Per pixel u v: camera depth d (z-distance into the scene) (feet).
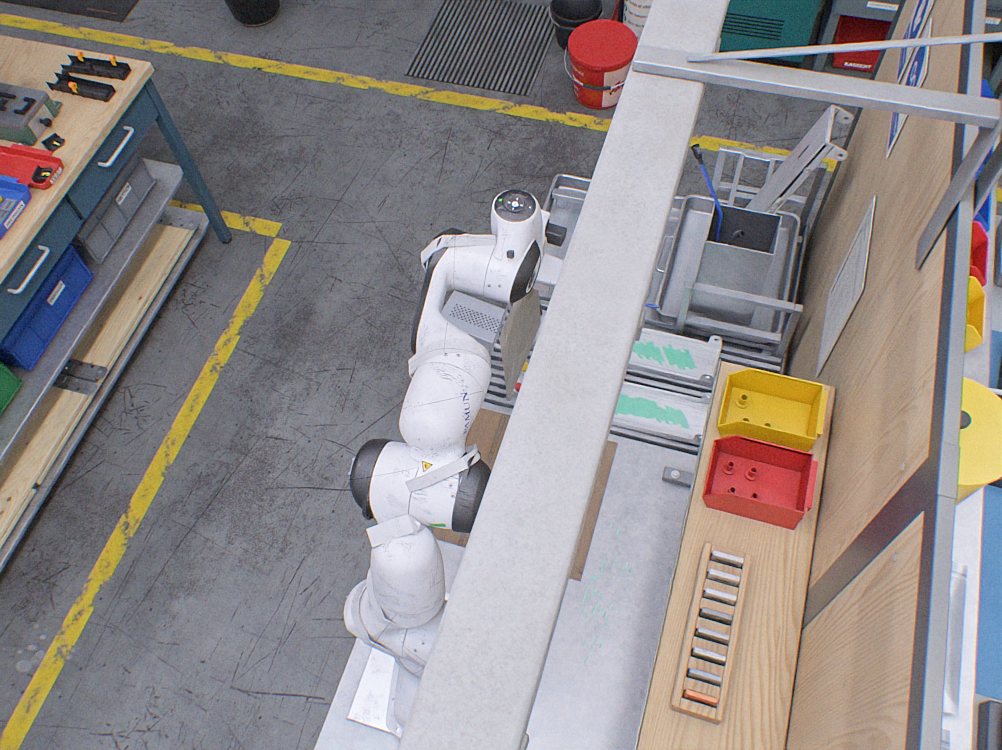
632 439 7.180
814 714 3.644
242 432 10.126
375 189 11.905
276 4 13.737
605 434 2.568
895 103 3.073
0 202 8.185
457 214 11.576
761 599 4.362
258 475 9.830
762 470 4.697
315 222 11.680
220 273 11.350
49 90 8.973
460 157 12.096
